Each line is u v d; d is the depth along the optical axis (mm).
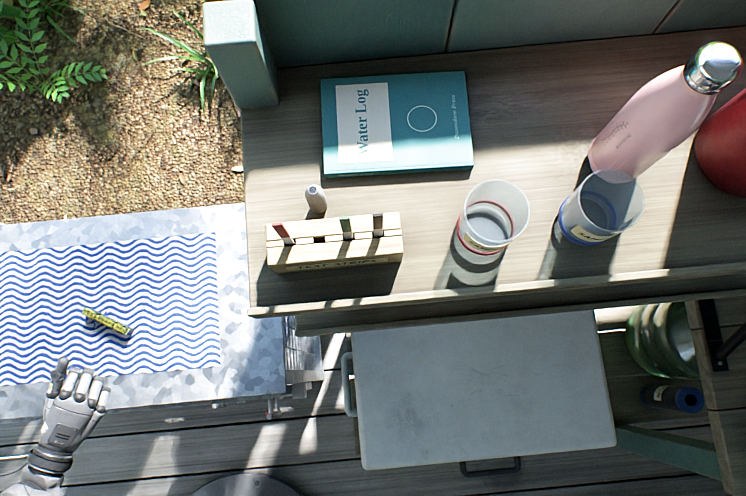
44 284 1148
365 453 1263
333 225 533
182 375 1108
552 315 1321
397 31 575
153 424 1929
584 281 553
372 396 1288
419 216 581
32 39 2297
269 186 590
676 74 432
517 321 1319
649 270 566
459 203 584
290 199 587
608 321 1685
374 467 1258
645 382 1646
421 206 584
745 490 1043
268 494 1833
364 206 584
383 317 869
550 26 592
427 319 856
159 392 1101
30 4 2275
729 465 1052
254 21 499
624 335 1676
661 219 577
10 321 1133
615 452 1891
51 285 1148
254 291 567
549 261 570
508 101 607
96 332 1126
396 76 601
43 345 1122
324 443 1909
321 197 540
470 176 590
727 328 1105
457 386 1290
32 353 1119
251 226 582
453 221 580
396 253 527
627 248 571
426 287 566
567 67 614
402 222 580
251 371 1107
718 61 396
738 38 619
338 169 580
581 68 614
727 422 1068
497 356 1303
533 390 1286
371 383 1294
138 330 1126
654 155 499
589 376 1291
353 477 1885
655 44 619
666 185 585
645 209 580
